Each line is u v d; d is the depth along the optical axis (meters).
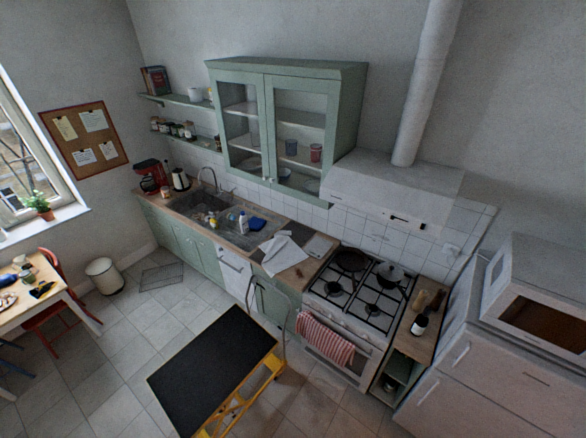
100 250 2.761
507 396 1.086
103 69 2.233
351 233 1.972
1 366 2.184
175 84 2.362
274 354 2.227
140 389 2.027
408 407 1.598
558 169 1.090
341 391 1.991
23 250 2.221
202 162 2.739
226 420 1.856
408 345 1.387
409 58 1.208
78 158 2.301
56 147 2.160
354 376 1.856
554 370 0.921
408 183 1.202
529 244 1.061
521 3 0.925
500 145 1.167
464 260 1.536
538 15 0.916
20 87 1.872
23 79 1.870
